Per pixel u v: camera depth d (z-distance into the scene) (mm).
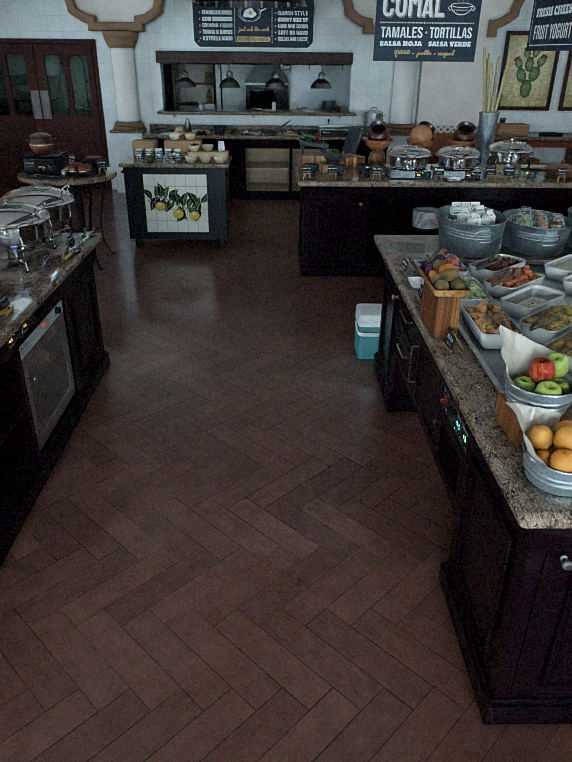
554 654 1951
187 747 2017
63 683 2217
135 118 9422
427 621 2473
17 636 2392
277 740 2040
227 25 8962
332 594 2592
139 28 8814
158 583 2637
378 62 9251
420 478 3304
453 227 3657
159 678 2238
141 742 2030
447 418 2638
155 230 6971
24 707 2134
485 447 1920
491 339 2523
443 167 5829
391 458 3465
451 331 2616
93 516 3011
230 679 2237
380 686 2217
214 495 3162
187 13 8941
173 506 3083
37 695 2175
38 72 9280
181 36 9071
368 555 2795
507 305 2853
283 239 7489
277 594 2589
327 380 4282
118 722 2090
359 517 3023
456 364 2411
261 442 3595
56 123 9606
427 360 3017
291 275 6286
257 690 2199
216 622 2459
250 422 3788
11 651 2332
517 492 1710
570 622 1909
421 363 3141
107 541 2859
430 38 6109
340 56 9181
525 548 1803
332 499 3142
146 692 2188
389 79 9356
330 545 2849
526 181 5896
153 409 3914
